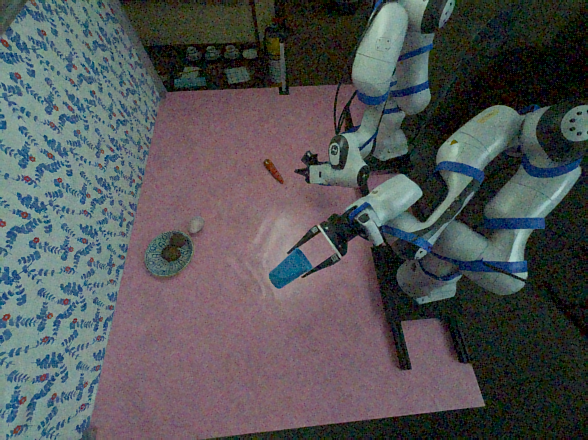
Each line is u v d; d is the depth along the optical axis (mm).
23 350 599
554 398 1560
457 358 868
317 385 827
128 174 1053
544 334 1718
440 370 852
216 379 829
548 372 1620
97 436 760
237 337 884
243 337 884
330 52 3035
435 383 835
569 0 1645
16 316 589
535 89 1769
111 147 960
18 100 629
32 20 680
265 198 1129
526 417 1515
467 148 558
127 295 938
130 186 1061
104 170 913
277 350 869
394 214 568
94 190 858
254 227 1067
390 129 1053
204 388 817
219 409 794
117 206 970
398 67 817
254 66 1651
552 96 1802
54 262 694
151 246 995
